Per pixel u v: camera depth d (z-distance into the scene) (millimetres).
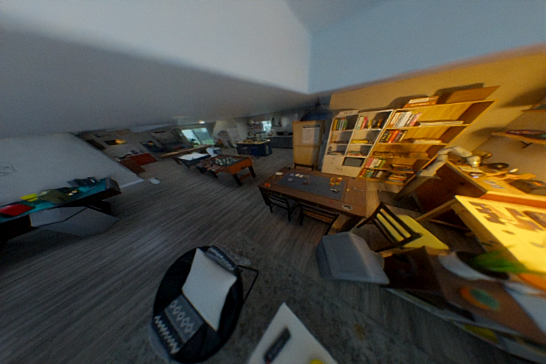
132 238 1874
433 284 652
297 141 3355
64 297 1251
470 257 601
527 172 1160
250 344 856
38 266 1609
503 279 525
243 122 6634
